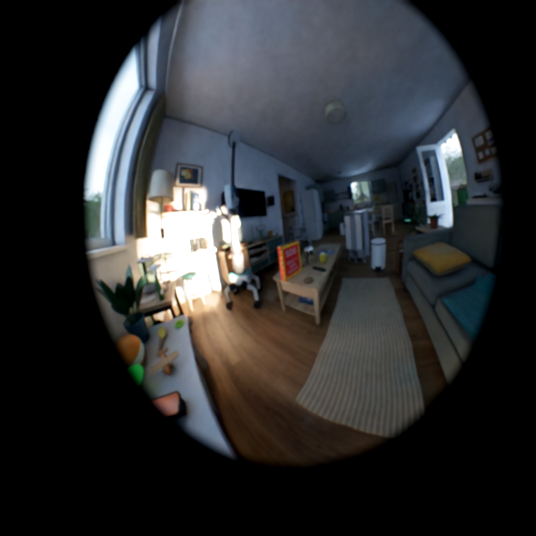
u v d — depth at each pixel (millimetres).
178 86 456
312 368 406
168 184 613
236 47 464
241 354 491
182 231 1072
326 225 5512
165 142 755
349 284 1265
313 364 435
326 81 1087
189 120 1033
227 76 756
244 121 1650
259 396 217
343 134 2408
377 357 310
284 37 492
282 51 654
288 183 4738
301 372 388
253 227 2361
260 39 466
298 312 1000
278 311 1040
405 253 709
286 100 1422
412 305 487
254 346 590
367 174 5484
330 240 3887
